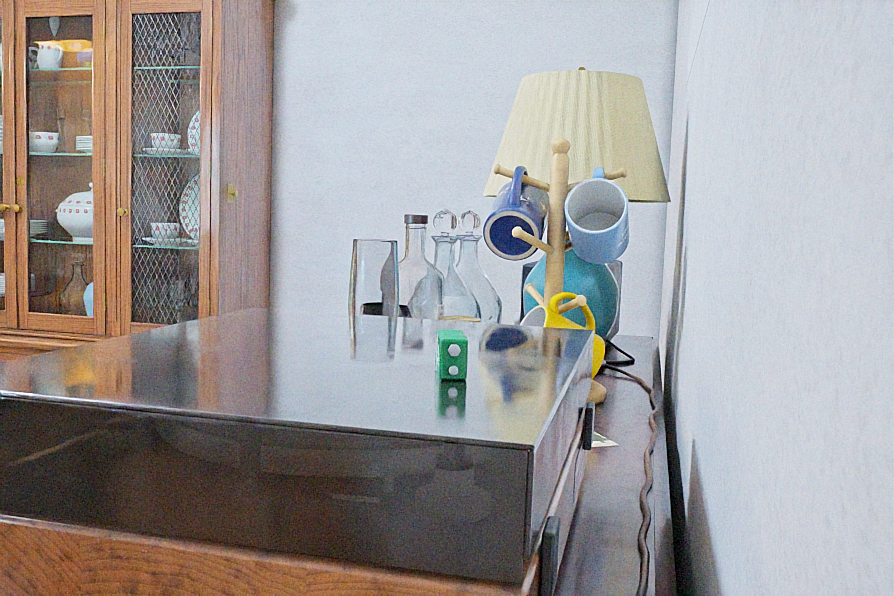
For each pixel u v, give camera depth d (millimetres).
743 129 488
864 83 207
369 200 2872
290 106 2910
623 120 1258
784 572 275
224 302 2659
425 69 2786
